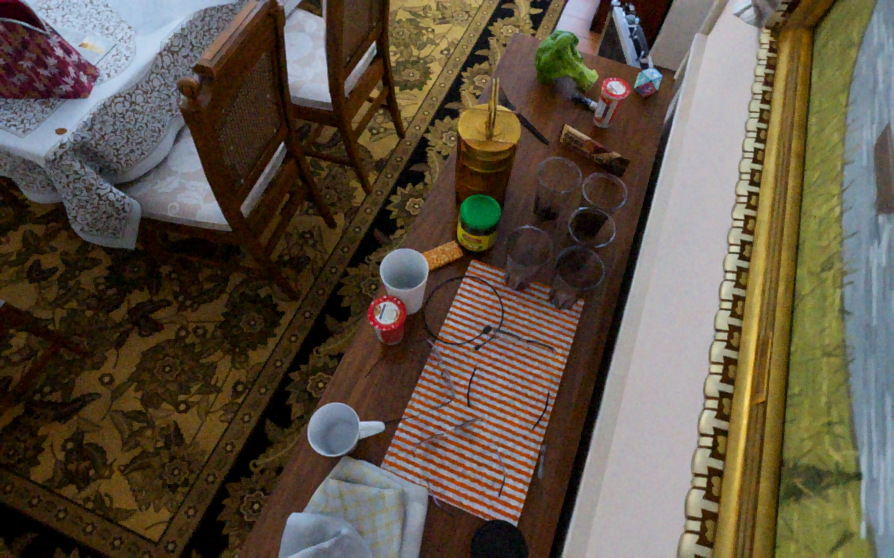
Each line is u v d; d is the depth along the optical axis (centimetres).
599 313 103.5
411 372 96.2
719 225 68.1
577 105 131.5
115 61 134.7
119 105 131.6
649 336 81.2
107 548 146.3
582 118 129.4
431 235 110.9
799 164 47.0
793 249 42.5
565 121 128.6
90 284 185.5
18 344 173.9
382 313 89.8
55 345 157.0
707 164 84.9
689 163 97.6
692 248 76.0
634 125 128.9
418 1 270.9
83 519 149.6
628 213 115.7
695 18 229.2
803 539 29.8
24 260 189.2
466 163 102.5
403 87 239.8
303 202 206.3
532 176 119.8
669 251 88.3
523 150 123.5
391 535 79.3
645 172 121.7
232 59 105.5
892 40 40.2
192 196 147.4
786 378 37.7
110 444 159.7
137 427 162.5
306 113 177.0
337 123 176.1
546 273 107.5
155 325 179.0
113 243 145.1
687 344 63.6
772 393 36.7
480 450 89.5
